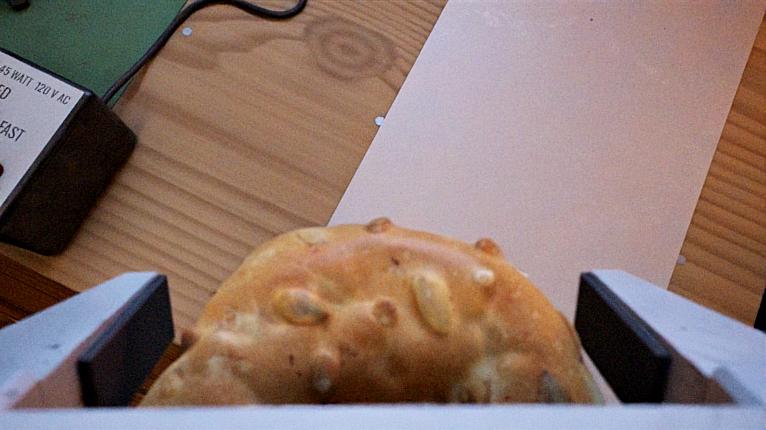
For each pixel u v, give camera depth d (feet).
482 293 0.289
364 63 1.345
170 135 1.279
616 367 0.290
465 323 0.287
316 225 1.228
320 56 1.347
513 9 1.394
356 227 0.326
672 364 0.247
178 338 1.152
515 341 0.281
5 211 0.982
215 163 1.262
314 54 1.348
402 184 1.257
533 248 1.223
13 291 3.559
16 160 1.002
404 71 1.341
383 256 0.297
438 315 0.282
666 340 0.252
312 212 1.236
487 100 1.322
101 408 0.257
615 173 1.278
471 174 1.268
